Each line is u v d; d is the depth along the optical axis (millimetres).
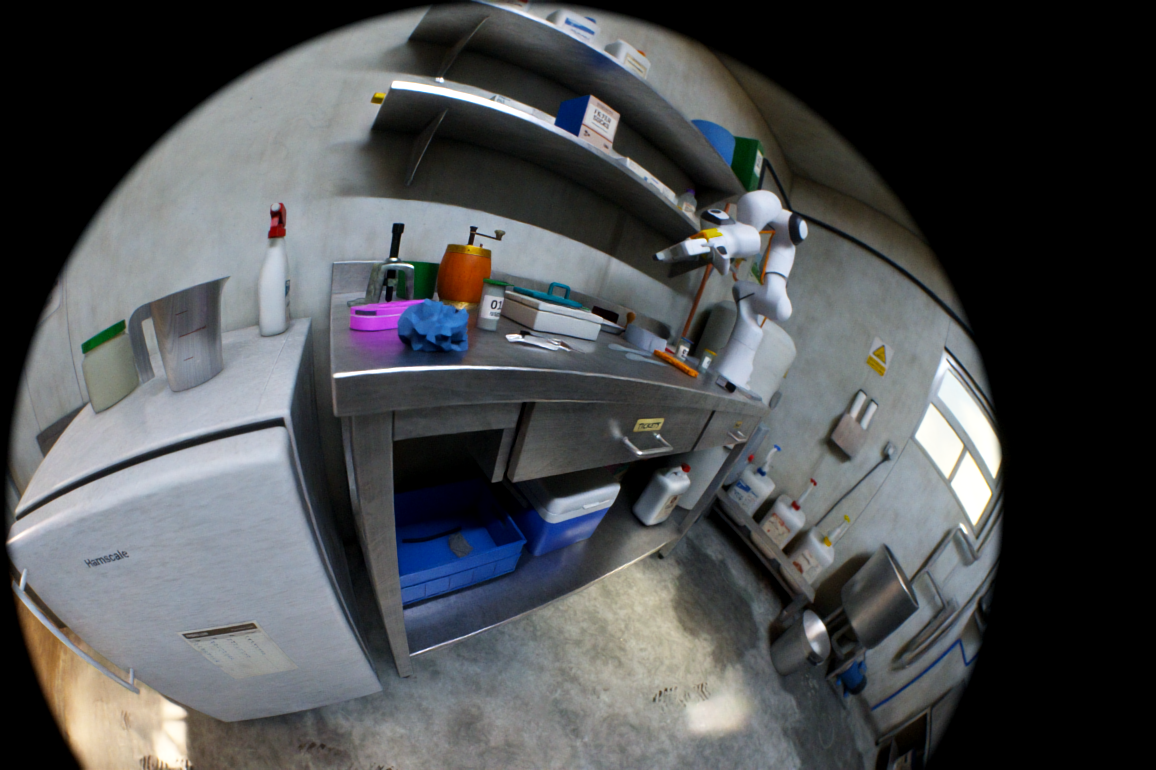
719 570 1457
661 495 1158
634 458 548
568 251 730
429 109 222
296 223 378
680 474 1183
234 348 355
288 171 266
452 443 1067
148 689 394
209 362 250
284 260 347
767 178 558
